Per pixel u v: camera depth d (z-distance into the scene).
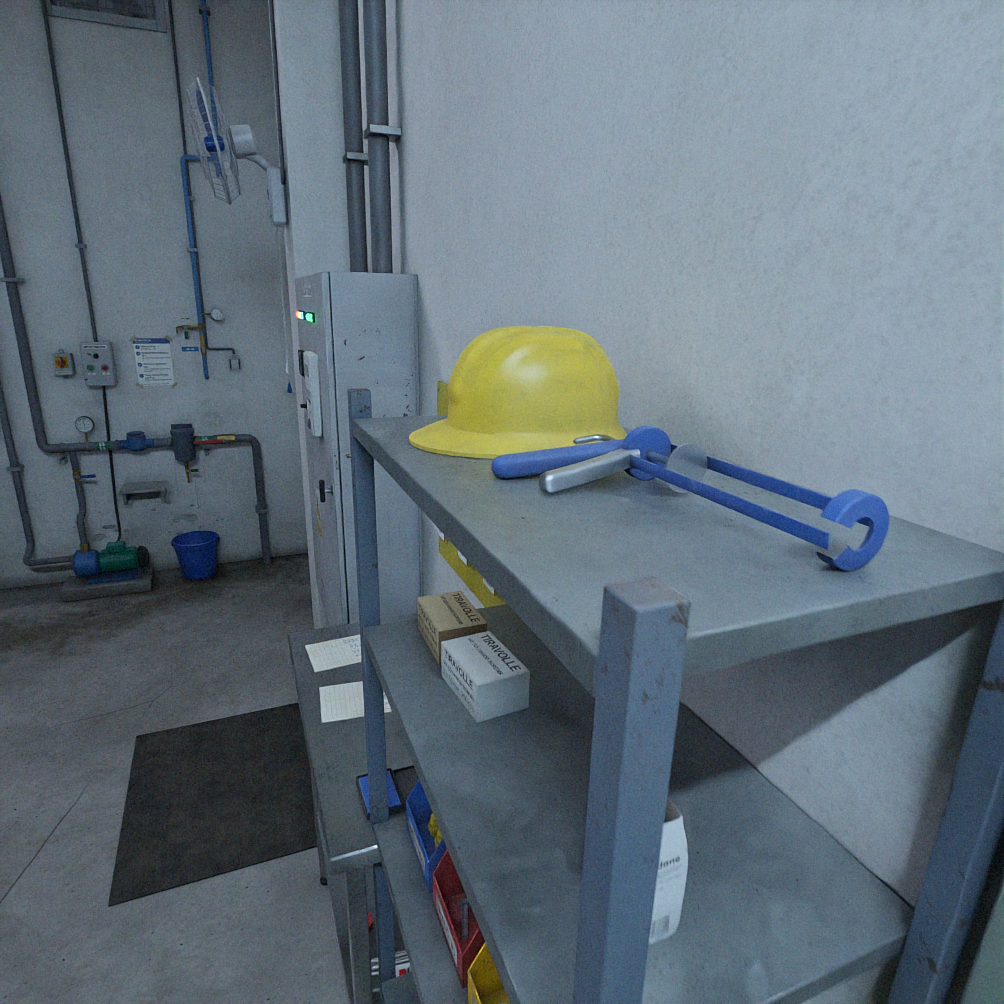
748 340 0.698
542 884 0.588
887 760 0.588
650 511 0.549
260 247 4.146
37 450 3.995
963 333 0.491
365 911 1.214
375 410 1.931
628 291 0.898
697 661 0.351
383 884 1.218
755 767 0.752
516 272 1.235
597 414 0.761
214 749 2.709
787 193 0.631
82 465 4.113
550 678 0.914
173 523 4.424
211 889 2.070
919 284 0.519
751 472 0.546
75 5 3.630
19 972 1.793
